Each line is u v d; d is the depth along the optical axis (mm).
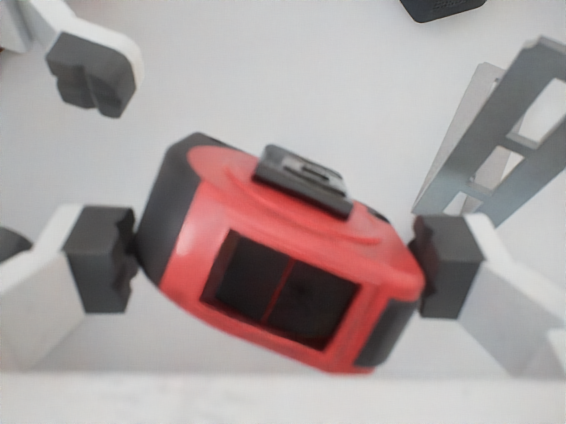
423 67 239
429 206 186
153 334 174
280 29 245
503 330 90
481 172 209
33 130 211
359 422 53
